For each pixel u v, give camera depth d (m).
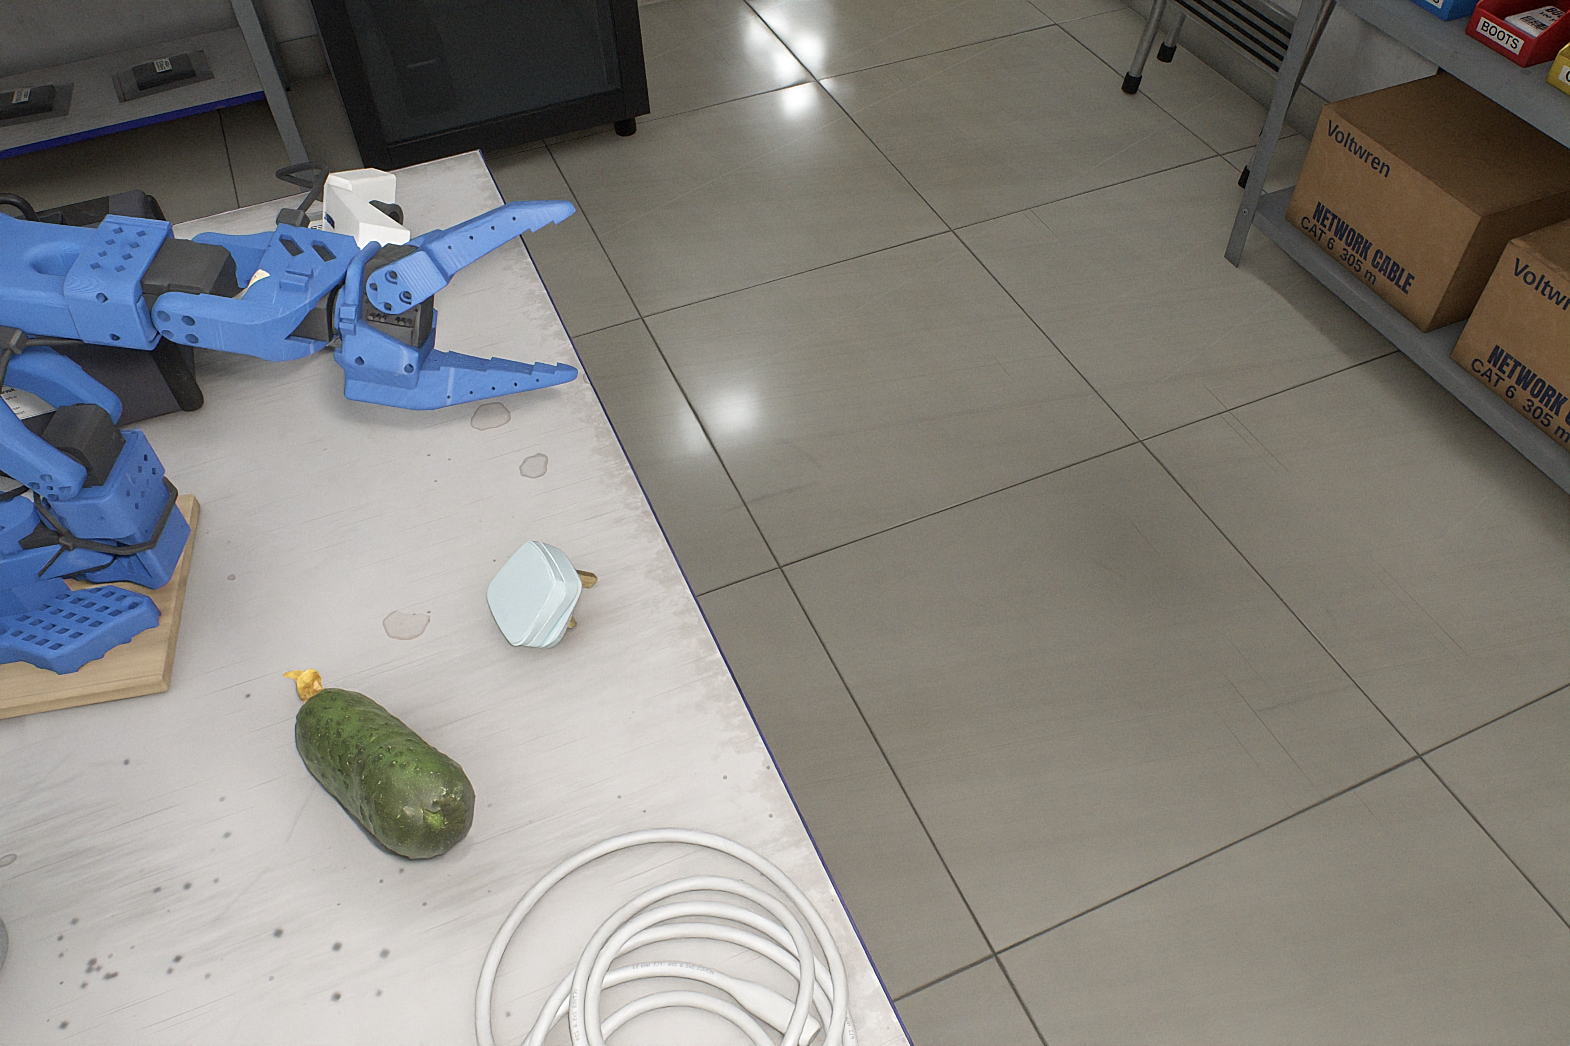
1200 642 1.571
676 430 1.851
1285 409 1.859
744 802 0.593
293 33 2.524
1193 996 1.269
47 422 0.750
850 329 2.004
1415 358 1.784
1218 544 1.681
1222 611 1.604
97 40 2.378
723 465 1.802
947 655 1.565
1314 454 1.794
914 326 2.006
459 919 0.555
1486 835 1.384
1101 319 2.009
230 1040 0.520
